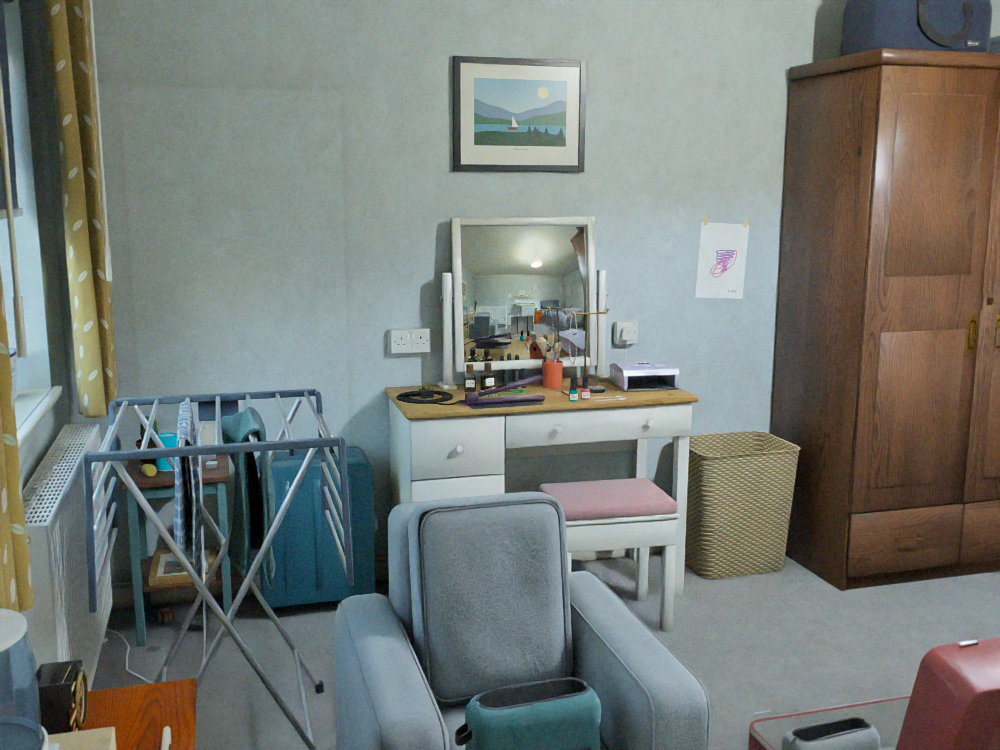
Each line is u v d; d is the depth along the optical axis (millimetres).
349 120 3475
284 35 3367
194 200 3382
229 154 3386
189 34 3285
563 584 2098
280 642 3289
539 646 2054
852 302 3568
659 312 3931
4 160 1571
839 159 3602
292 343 3558
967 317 3625
